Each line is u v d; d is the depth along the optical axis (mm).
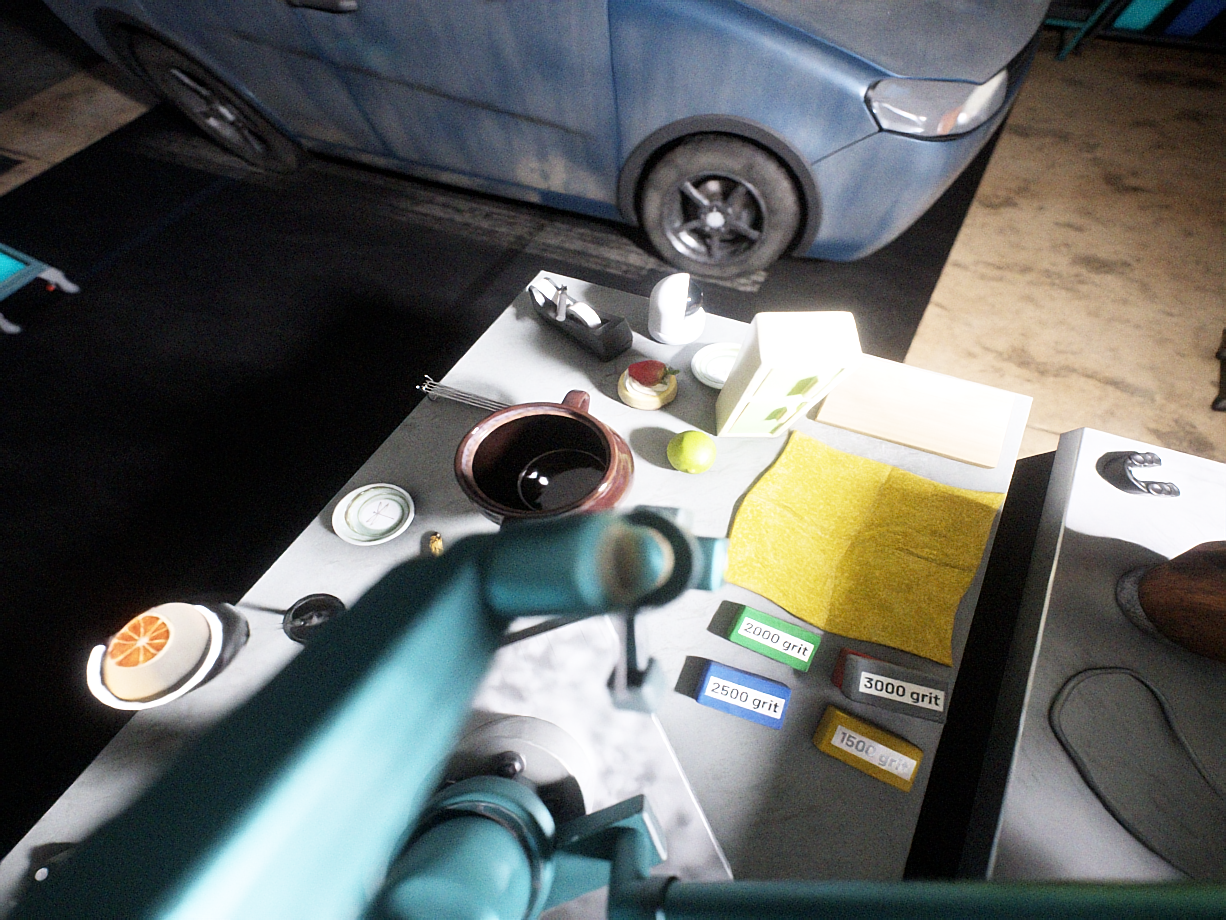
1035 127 2065
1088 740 355
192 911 58
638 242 1829
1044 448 1385
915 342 1573
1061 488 454
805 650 388
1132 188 1868
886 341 1574
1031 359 1526
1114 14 2254
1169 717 356
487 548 134
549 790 318
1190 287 1634
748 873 343
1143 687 369
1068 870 323
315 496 1398
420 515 475
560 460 487
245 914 62
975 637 457
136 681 289
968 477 472
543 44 1077
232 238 1926
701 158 1221
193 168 2151
